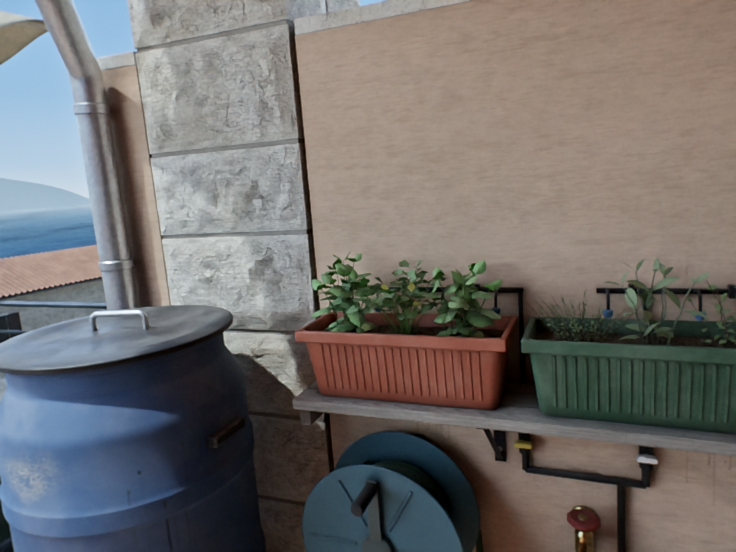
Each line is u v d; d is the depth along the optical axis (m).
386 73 1.157
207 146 1.345
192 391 1.037
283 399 1.379
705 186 0.983
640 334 0.939
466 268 1.169
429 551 1.082
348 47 1.177
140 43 1.361
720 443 0.866
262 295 1.356
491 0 1.057
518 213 1.109
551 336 1.041
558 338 1.025
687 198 0.996
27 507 0.976
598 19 0.997
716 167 0.972
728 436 0.881
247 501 1.169
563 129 1.050
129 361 0.949
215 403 1.065
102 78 1.396
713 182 0.977
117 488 0.959
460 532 1.219
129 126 1.432
